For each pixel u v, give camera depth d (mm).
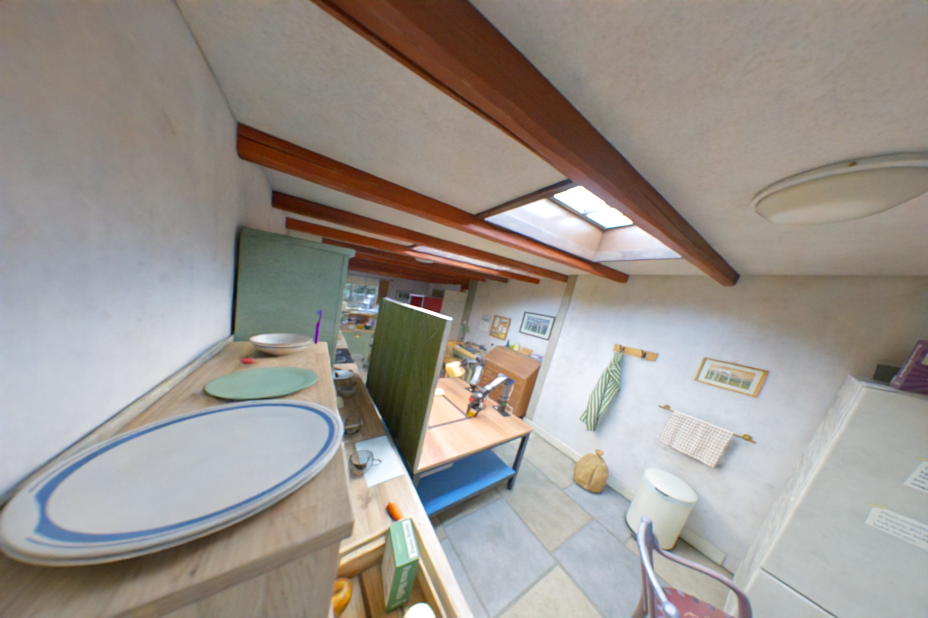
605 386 2082
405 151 692
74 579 182
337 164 807
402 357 1453
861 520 843
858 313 1220
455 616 503
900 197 502
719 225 883
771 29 303
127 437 300
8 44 192
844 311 1253
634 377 2022
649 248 1423
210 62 477
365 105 534
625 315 2124
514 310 3792
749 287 1534
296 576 241
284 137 708
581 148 502
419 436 1186
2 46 189
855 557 846
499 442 1587
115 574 188
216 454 303
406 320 1438
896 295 1145
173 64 386
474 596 1183
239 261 767
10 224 207
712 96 401
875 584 813
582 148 503
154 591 182
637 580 1361
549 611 1166
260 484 267
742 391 1511
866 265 1074
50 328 249
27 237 220
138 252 358
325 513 260
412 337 1352
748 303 1532
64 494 225
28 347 232
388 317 1731
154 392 413
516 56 372
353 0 269
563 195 1304
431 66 336
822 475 914
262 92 538
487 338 4296
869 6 271
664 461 1803
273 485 265
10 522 194
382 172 842
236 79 511
